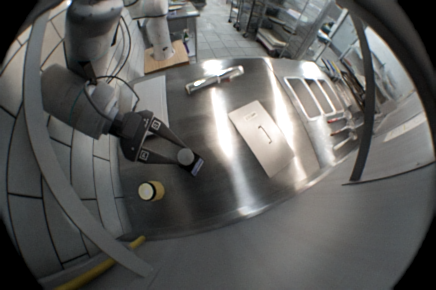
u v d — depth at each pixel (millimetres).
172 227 384
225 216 392
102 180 332
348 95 839
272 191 474
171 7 1071
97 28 75
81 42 75
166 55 685
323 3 702
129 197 420
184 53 730
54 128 152
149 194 344
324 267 64
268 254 145
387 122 448
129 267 98
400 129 172
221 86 615
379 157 197
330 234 113
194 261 175
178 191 451
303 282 60
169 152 494
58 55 116
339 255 65
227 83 625
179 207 432
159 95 531
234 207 447
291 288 60
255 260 141
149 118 263
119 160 462
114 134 212
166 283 107
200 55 1945
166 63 690
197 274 133
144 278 110
